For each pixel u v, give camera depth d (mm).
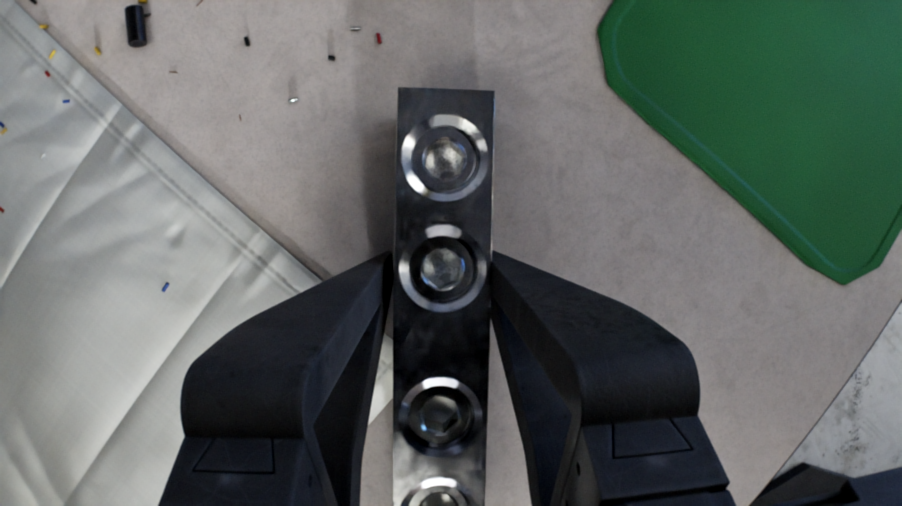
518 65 159
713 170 162
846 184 164
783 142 162
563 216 162
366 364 117
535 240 162
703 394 167
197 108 155
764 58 161
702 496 63
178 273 157
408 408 130
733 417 168
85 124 153
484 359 130
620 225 163
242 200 157
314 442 75
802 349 168
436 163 139
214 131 156
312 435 74
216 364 73
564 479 82
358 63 157
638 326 83
